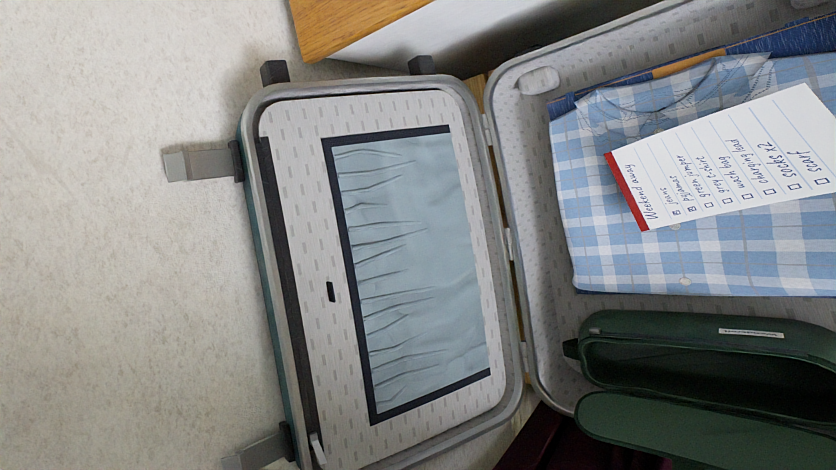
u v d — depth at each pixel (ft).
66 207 1.317
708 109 1.405
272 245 1.512
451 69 2.498
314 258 1.629
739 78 1.351
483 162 1.839
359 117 1.737
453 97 1.908
